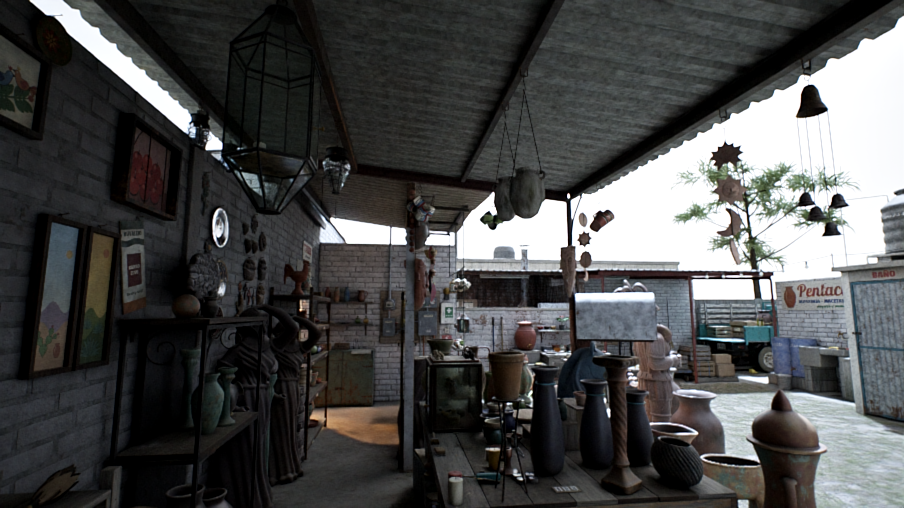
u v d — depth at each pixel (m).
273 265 4.928
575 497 1.711
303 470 4.294
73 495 1.438
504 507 1.638
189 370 2.627
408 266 4.526
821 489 3.812
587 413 2.072
